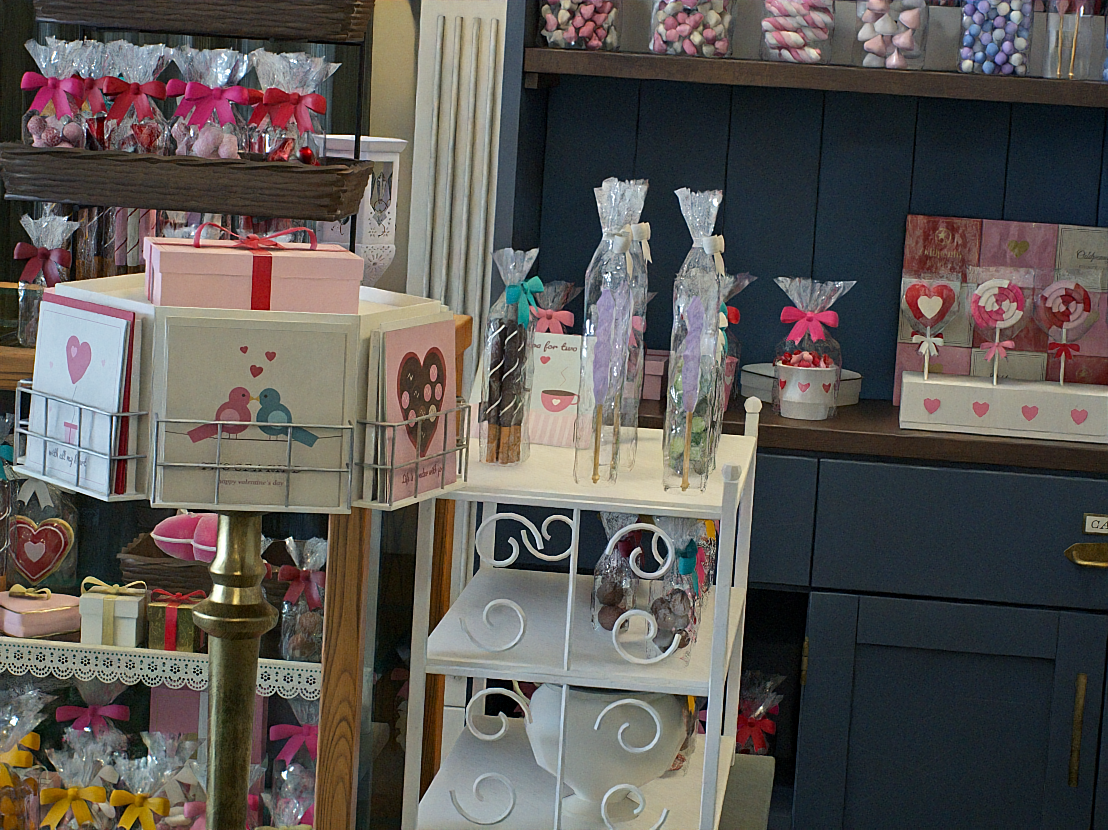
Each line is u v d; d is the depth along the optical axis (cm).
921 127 376.3
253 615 244.0
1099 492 347.5
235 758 246.9
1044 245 371.3
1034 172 375.4
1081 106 345.5
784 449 353.1
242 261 236.0
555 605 301.9
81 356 233.1
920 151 376.7
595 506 269.6
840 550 352.0
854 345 381.0
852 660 353.6
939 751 354.7
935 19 362.3
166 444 227.1
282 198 276.6
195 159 276.2
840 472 350.7
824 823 356.7
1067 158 374.7
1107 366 372.5
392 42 485.3
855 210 378.7
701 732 363.8
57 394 236.0
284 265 236.8
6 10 476.7
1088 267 371.1
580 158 381.8
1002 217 378.0
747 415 315.4
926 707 354.2
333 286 238.3
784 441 351.8
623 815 283.0
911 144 376.7
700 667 276.8
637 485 277.1
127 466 229.9
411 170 487.8
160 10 281.4
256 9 280.4
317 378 228.5
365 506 232.4
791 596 387.1
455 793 289.8
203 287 235.7
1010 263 372.1
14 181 279.7
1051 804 353.2
